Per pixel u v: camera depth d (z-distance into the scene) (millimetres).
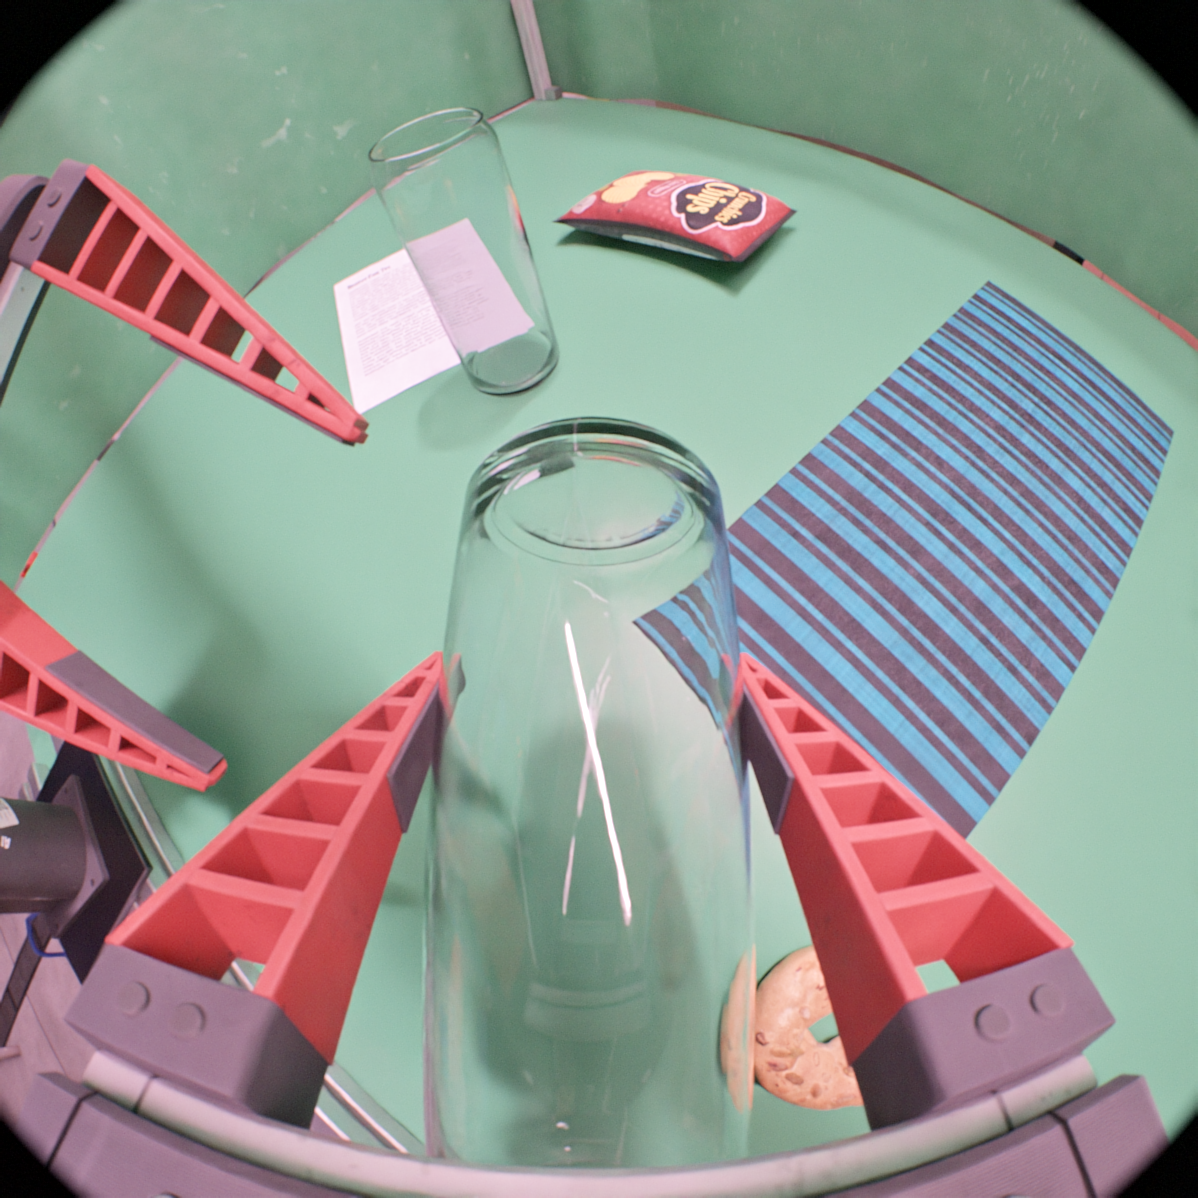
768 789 91
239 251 437
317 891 55
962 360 303
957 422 288
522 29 444
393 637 296
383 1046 219
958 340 310
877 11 257
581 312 361
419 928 241
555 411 332
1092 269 1327
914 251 349
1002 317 313
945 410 292
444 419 344
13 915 1093
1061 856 201
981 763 225
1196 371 275
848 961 55
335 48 338
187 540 354
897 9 244
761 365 322
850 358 316
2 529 362
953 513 269
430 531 315
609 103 516
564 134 489
